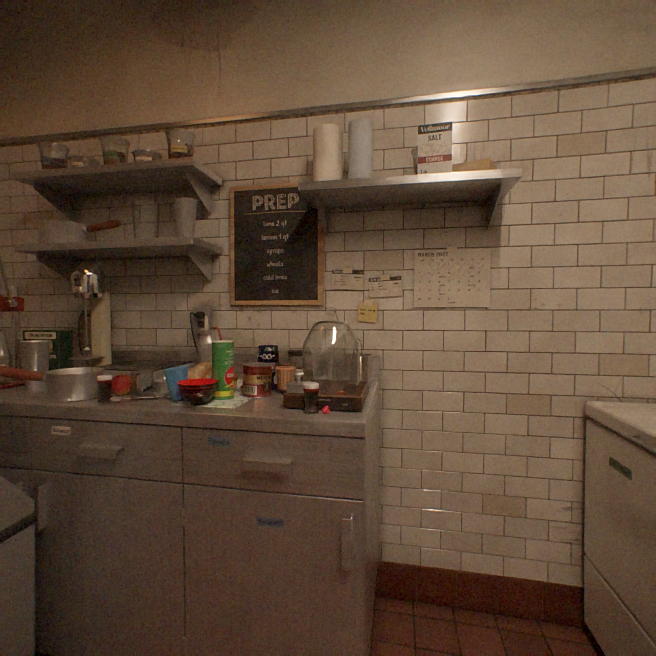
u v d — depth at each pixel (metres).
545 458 1.533
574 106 1.469
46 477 1.212
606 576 1.328
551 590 1.548
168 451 1.126
